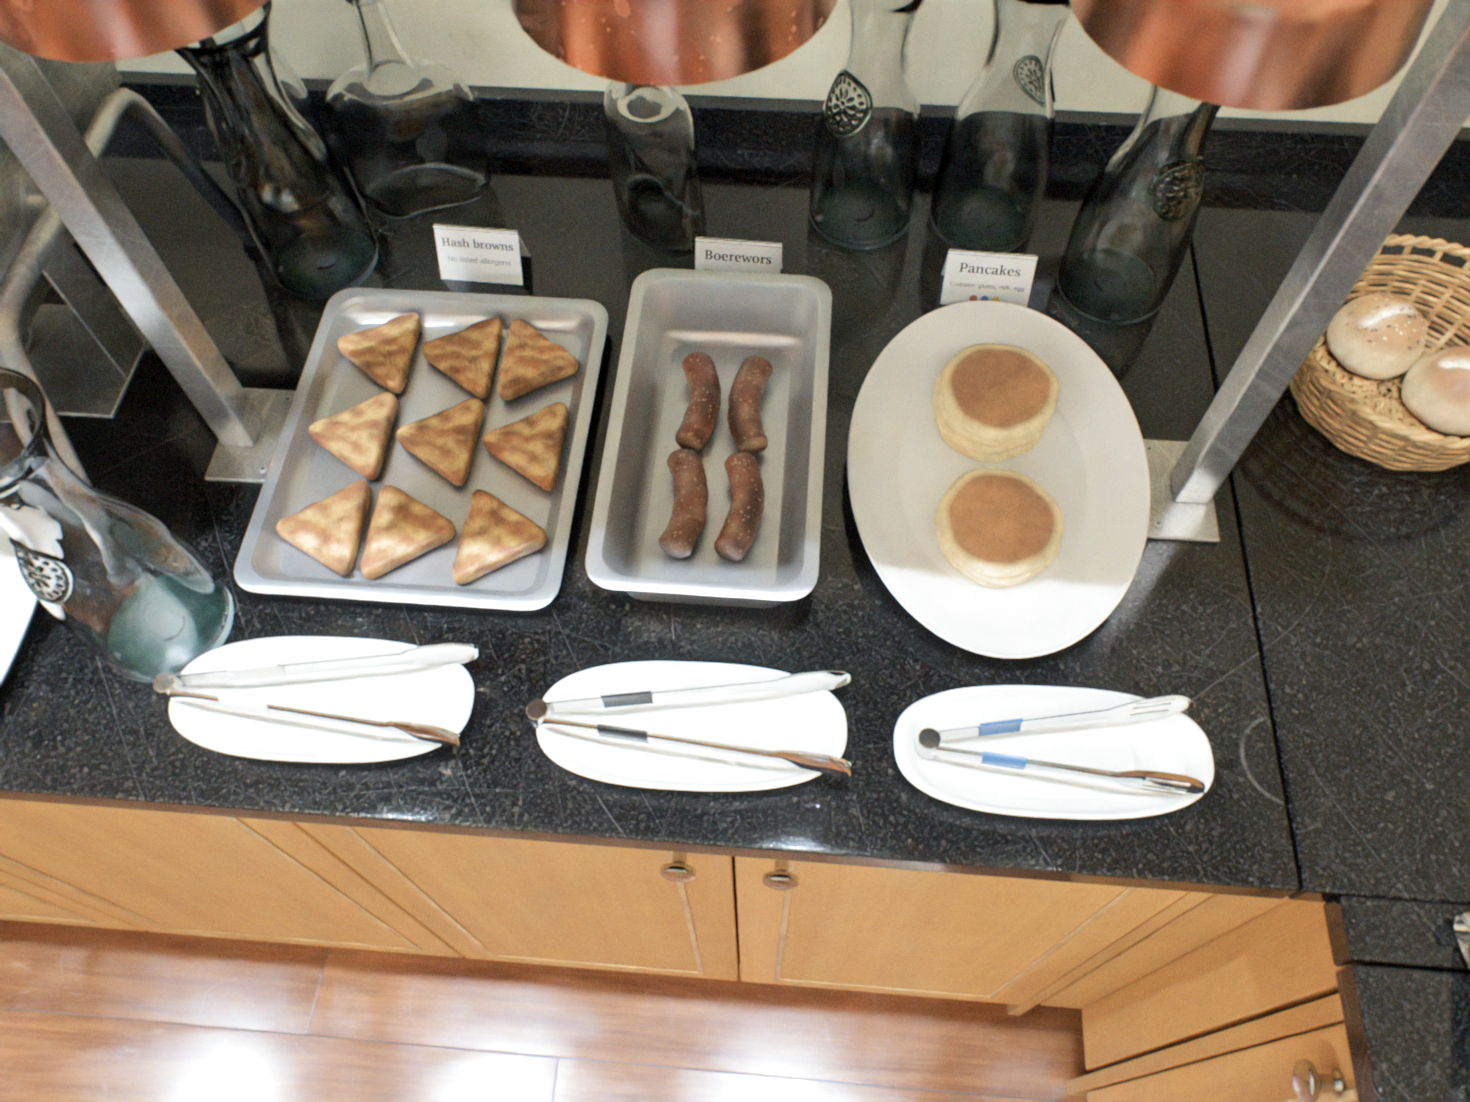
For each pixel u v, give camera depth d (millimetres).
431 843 966
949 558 882
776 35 522
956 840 784
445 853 994
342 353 1004
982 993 1416
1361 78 505
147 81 1136
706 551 905
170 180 1134
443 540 902
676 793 804
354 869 1095
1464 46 549
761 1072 1529
